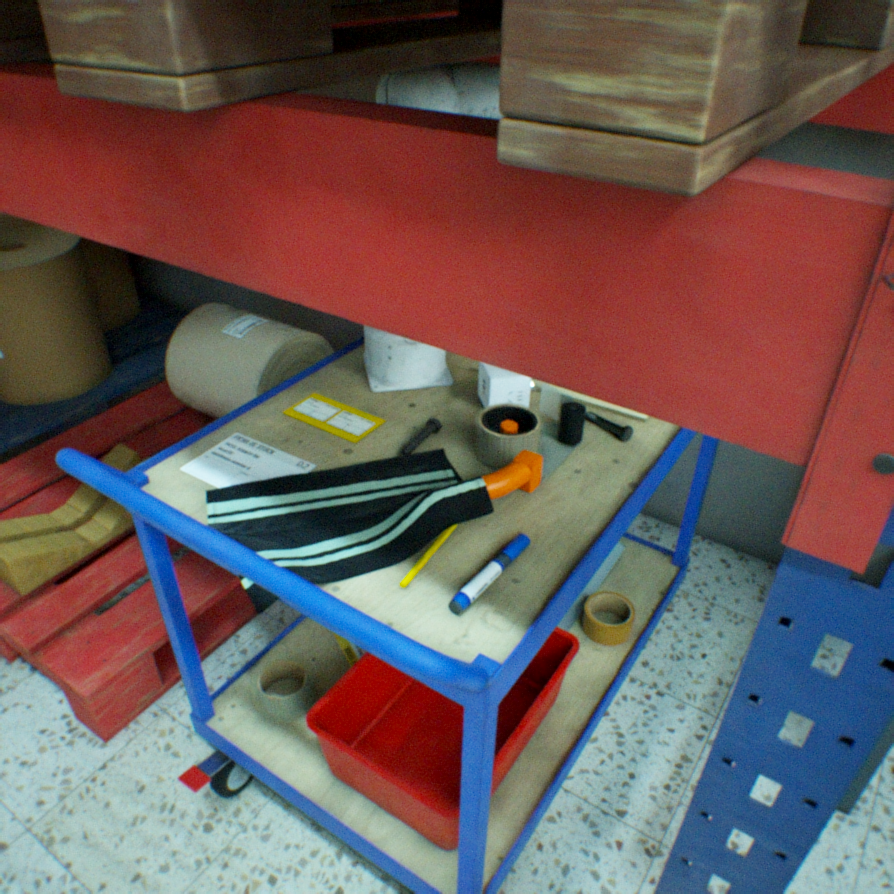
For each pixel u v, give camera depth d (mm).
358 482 949
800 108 432
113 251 2416
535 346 455
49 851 1195
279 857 1200
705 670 1526
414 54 620
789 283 353
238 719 1224
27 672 1497
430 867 1027
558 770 1154
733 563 1792
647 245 384
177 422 2022
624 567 1535
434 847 1051
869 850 1209
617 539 918
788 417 385
